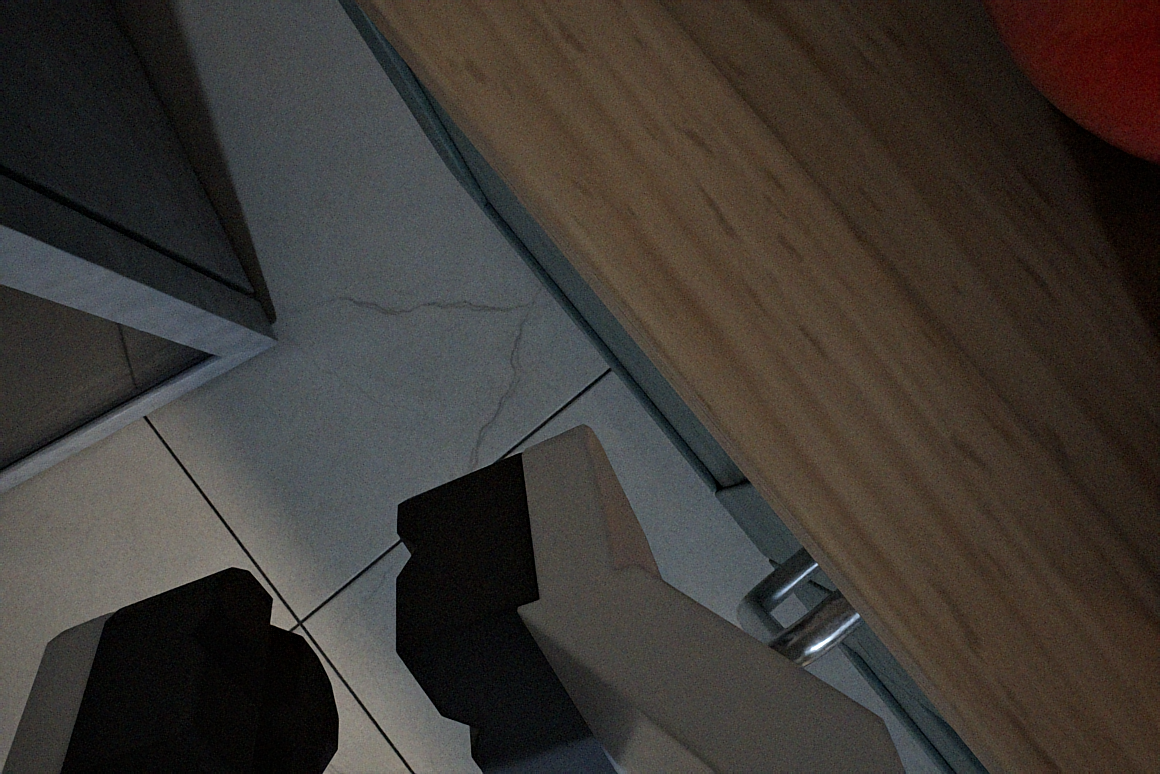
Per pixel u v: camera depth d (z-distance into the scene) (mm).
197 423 1046
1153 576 159
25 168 669
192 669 77
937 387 163
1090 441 161
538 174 170
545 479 78
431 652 71
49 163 710
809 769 52
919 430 163
